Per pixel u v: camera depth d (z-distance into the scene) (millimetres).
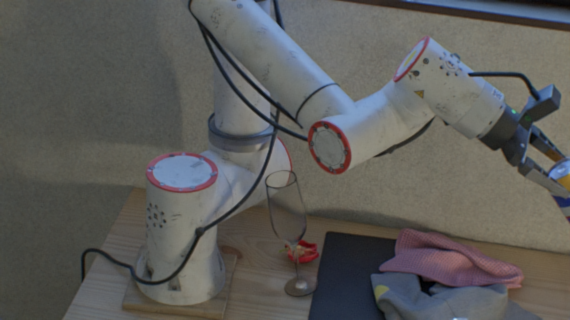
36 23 2676
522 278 2599
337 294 2560
